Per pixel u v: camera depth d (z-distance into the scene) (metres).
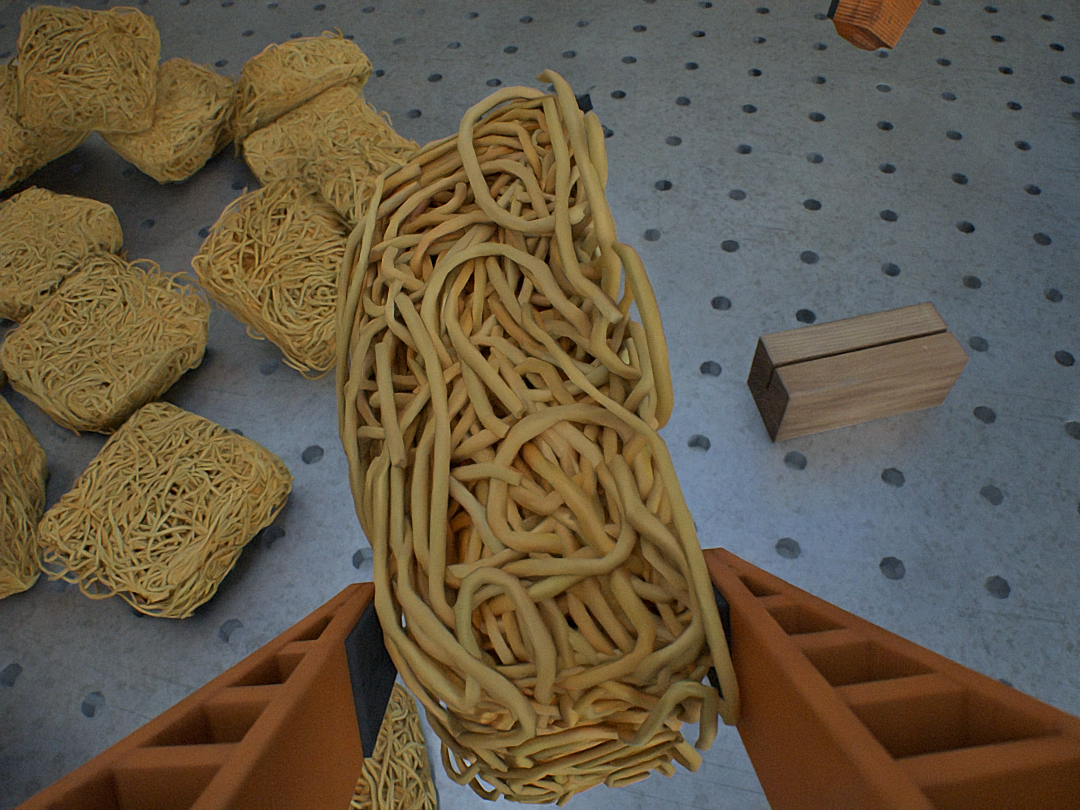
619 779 0.133
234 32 0.696
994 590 0.368
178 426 0.387
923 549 0.370
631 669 0.077
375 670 0.088
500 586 0.076
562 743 0.090
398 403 0.096
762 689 0.069
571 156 0.106
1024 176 0.522
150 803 0.055
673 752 0.112
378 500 0.088
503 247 0.101
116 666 0.359
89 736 0.340
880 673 0.064
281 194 0.451
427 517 0.084
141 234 0.538
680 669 0.080
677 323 0.461
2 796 0.325
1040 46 0.617
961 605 0.353
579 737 0.089
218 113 0.555
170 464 0.374
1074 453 0.395
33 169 0.563
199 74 0.573
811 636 0.068
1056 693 0.326
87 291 0.445
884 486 0.391
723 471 0.402
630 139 0.565
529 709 0.077
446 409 0.089
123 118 0.521
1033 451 0.397
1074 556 0.362
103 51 0.511
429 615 0.077
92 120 0.514
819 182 0.527
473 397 0.090
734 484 0.397
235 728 0.066
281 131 0.507
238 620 0.373
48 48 0.495
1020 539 0.369
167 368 0.432
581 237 0.103
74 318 0.436
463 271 0.101
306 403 0.443
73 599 0.380
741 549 0.377
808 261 0.497
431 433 0.089
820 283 0.473
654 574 0.079
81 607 0.377
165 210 0.552
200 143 0.555
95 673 0.357
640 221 0.514
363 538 0.392
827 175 0.531
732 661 0.080
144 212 0.552
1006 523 0.375
